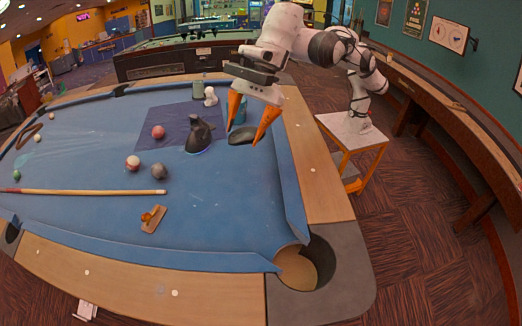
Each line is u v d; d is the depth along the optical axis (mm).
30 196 511
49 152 728
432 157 1892
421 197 1463
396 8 2131
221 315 312
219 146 747
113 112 986
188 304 323
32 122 1012
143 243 456
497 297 502
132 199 557
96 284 317
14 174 531
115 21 7465
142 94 1143
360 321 819
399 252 1116
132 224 494
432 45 1679
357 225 455
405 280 955
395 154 1910
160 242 463
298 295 341
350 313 301
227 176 638
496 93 877
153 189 591
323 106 2623
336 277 363
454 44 1115
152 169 585
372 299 315
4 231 320
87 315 401
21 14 1577
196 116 779
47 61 5687
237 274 378
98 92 1159
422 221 1278
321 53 410
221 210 545
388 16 2401
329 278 375
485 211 962
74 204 520
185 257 400
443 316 666
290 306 325
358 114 1062
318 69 3941
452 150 1662
